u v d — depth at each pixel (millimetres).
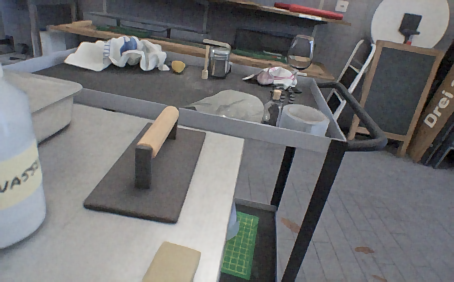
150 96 684
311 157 2111
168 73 881
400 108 2234
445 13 2116
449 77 2202
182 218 304
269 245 1053
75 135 421
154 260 239
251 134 565
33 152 236
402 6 2140
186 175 364
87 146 400
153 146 315
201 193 346
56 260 237
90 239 261
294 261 683
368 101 2251
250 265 956
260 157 2001
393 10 2160
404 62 2136
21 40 2915
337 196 1712
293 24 2468
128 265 243
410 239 1460
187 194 341
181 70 889
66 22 2764
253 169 1847
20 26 2853
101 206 294
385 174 2042
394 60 2141
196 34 2412
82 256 244
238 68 998
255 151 2068
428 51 2087
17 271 223
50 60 768
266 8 1927
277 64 2060
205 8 2511
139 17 2640
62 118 418
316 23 2393
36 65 722
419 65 2128
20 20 2827
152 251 260
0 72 208
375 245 1384
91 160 372
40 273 225
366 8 2332
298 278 1152
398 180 1991
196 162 399
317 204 606
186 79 852
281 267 1189
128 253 254
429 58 2106
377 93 2225
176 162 387
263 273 939
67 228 268
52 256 240
